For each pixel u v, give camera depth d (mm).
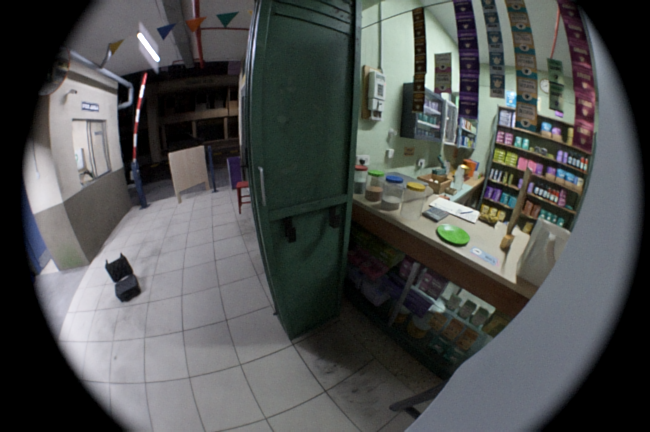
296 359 857
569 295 67
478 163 2489
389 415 485
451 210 934
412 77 1291
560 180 1243
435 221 825
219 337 887
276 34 412
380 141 1375
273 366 784
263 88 471
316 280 912
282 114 539
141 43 986
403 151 1602
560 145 1252
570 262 94
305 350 927
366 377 747
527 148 1666
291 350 916
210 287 1300
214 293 1250
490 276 473
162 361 524
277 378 709
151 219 2164
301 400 592
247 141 585
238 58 2812
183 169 2832
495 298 454
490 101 2153
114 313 595
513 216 642
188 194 3310
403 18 1054
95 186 1199
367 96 1128
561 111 215
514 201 1991
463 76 479
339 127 684
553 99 226
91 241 958
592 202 70
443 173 1984
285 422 443
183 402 344
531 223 1768
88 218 969
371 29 950
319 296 982
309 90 559
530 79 272
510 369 91
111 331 439
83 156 1232
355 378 744
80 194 825
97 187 1253
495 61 352
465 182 2050
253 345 901
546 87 1161
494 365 139
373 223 995
